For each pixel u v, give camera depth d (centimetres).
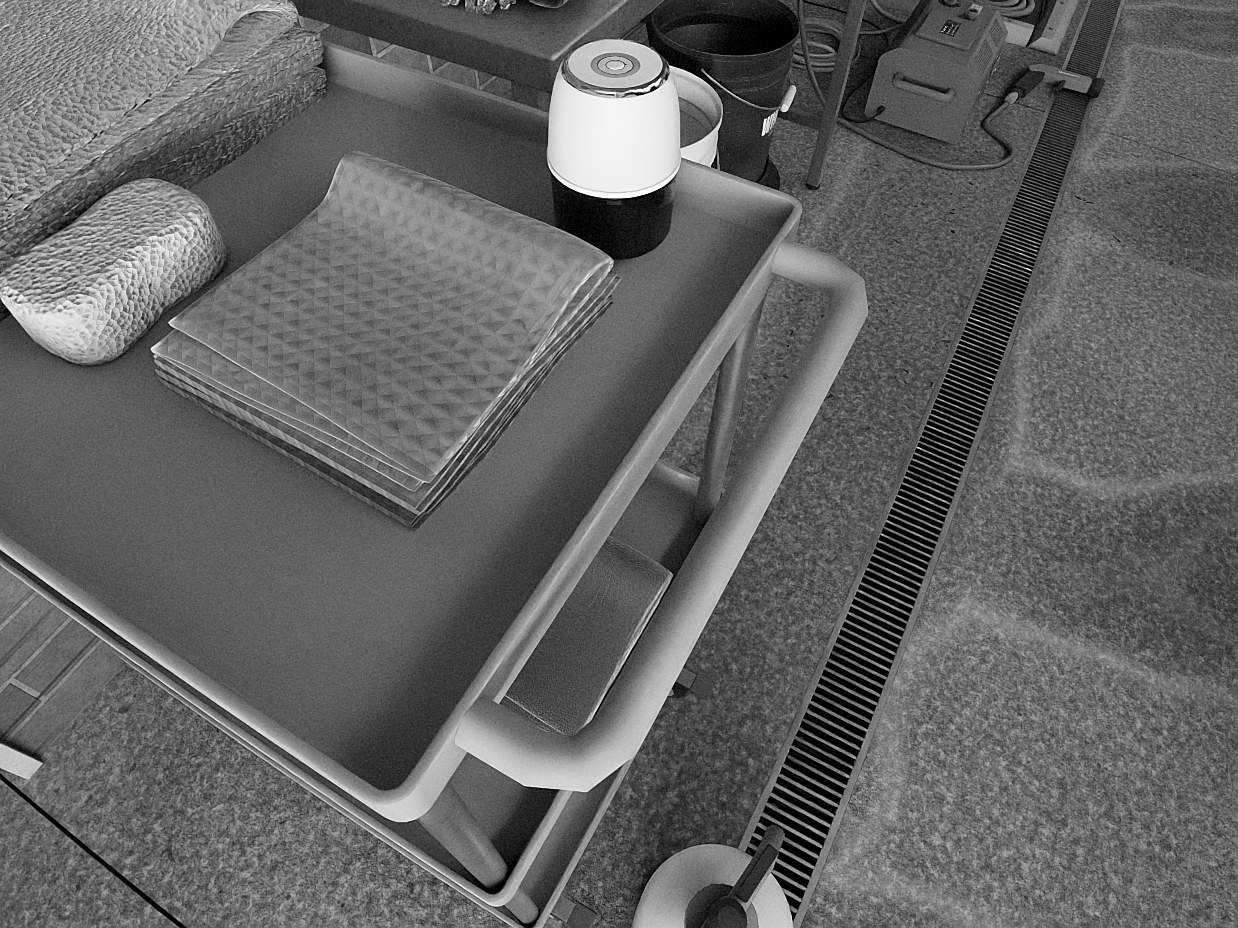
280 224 55.7
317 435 41.1
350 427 40.8
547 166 60.2
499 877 61.4
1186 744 121.5
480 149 61.3
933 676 127.5
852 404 160.0
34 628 106.2
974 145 214.7
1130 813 115.4
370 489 42.0
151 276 47.8
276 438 43.7
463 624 38.7
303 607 39.0
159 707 121.3
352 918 105.6
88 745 117.5
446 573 40.3
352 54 63.9
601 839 112.4
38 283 44.8
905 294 179.1
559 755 32.4
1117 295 181.3
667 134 47.5
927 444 154.8
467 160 60.4
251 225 55.6
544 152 61.1
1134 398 163.0
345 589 39.6
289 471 43.6
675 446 152.9
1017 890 109.3
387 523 41.9
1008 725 123.0
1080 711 124.5
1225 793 117.1
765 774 118.2
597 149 46.7
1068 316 176.7
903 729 122.5
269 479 43.3
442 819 40.7
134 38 54.4
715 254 54.8
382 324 45.3
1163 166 212.7
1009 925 106.7
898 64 203.9
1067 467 152.3
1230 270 188.1
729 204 56.6
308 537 41.3
